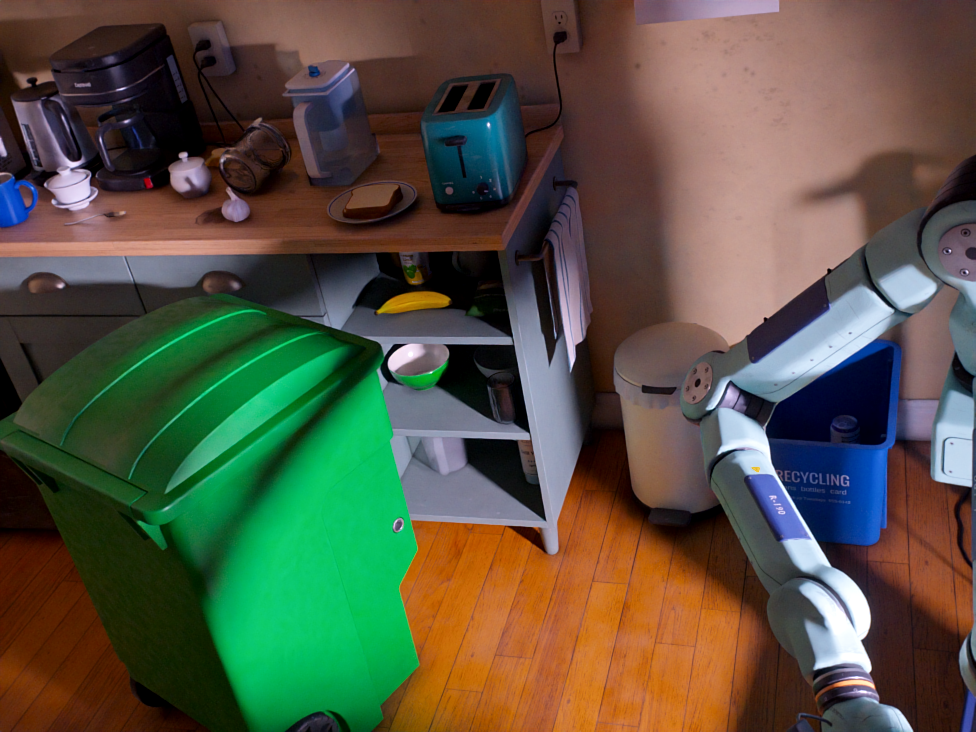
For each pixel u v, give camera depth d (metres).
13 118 3.041
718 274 2.744
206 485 1.855
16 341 2.715
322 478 2.079
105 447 1.942
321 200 2.459
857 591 1.227
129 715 2.517
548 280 2.412
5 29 2.898
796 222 2.621
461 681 2.430
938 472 1.285
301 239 2.315
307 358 2.017
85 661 2.677
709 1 2.272
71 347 2.692
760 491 1.354
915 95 2.403
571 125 2.633
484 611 2.586
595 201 2.723
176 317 2.222
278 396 1.968
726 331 2.825
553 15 2.466
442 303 2.496
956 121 2.411
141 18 2.780
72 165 2.753
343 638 2.227
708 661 2.368
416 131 2.695
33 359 2.745
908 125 2.439
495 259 2.666
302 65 2.732
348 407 2.088
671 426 2.574
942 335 2.683
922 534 2.572
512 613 2.566
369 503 2.238
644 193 2.678
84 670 2.654
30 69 2.943
